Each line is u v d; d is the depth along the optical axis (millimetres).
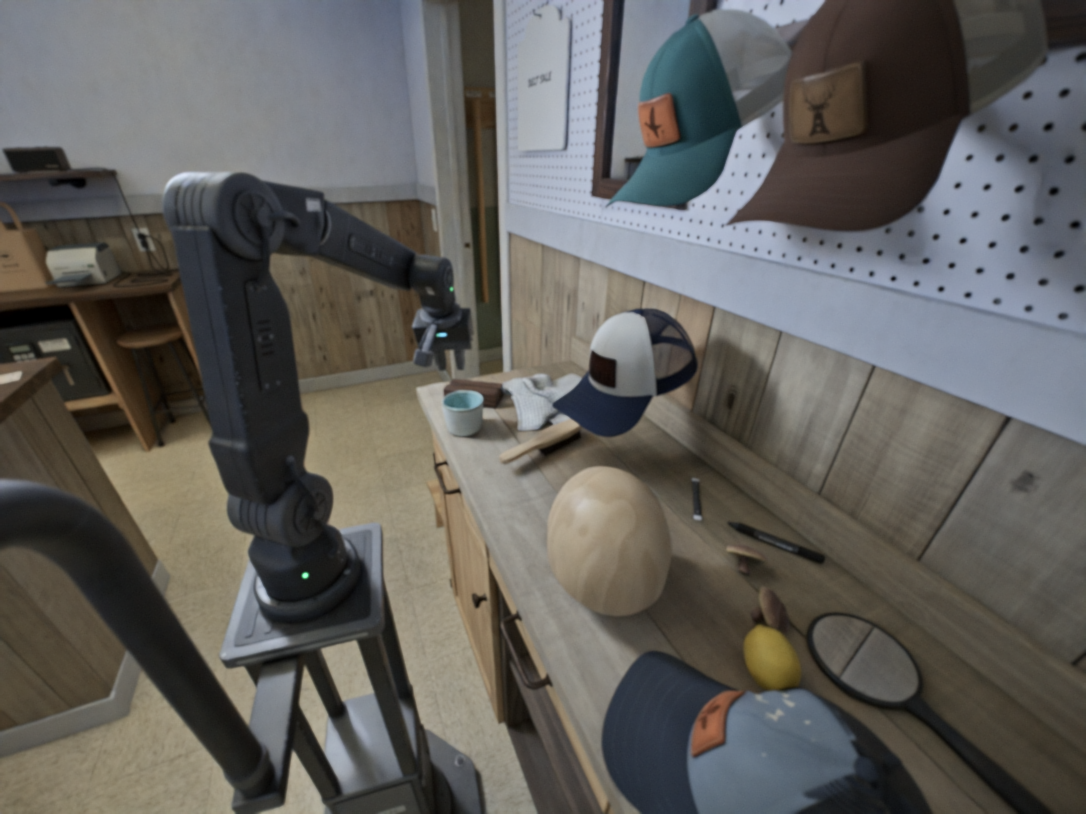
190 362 2721
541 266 1388
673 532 695
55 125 2033
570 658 522
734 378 775
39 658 1103
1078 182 372
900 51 312
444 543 1871
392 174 2670
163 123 2177
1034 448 434
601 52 883
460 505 1012
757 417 745
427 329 708
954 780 410
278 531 489
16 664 1086
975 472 487
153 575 1611
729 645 533
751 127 645
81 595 1219
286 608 543
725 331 772
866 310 537
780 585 606
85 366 2203
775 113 608
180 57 2091
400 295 3026
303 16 2191
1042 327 400
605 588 496
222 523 1983
